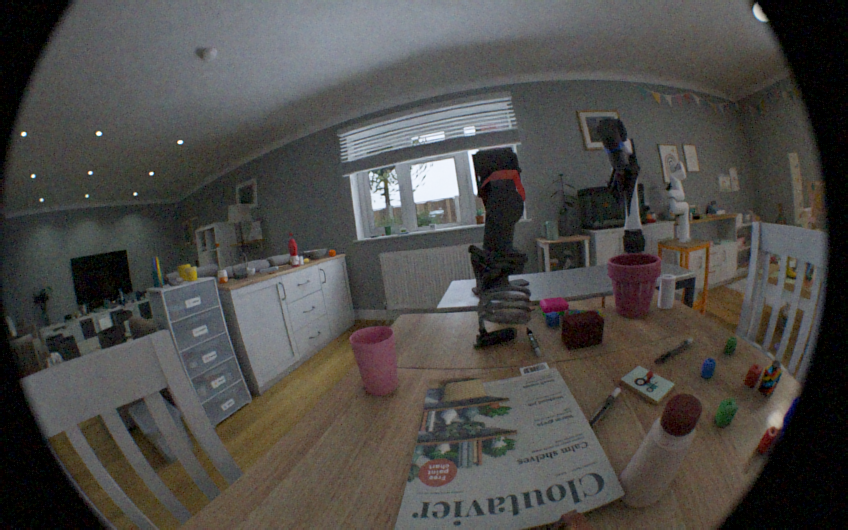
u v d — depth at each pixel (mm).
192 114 1690
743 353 128
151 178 2603
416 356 501
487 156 420
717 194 1516
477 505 149
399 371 449
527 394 299
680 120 1613
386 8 1198
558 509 114
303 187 3015
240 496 145
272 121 2469
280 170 3107
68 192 1213
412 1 1156
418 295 2592
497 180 365
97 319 1835
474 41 1629
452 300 818
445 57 1859
